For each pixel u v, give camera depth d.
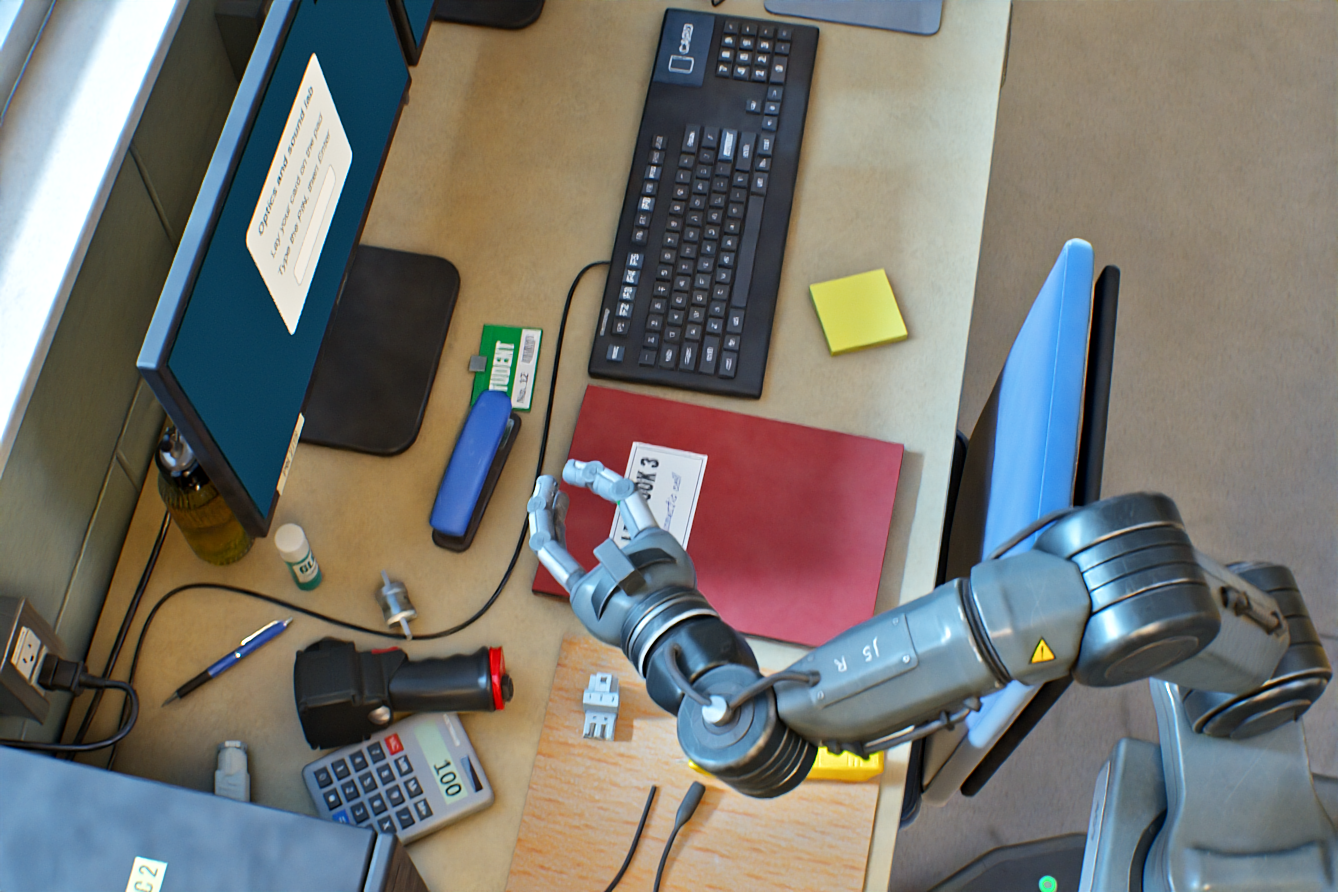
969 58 1.941
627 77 1.931
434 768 1.581
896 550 1.689
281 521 1.707
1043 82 2.843
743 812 1.578
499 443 1.731
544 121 1.907
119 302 1.610
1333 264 2.692
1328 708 2.382
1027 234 2.716
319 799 1.575
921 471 1.724
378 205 1.862
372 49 1.671
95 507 1.631
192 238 1.372
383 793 1.574
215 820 1.213
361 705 1.556
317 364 1.652
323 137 1.583
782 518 1.687
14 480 1.453
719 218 1.827
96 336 1.572
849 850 1.562
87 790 1.222
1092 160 2.776
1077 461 1.579
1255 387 2.599
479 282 1.820
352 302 1.796
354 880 1.195
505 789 1.591
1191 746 1.217
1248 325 2.645
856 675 1.012
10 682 1.401
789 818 1.575
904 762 1.599
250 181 1.439
